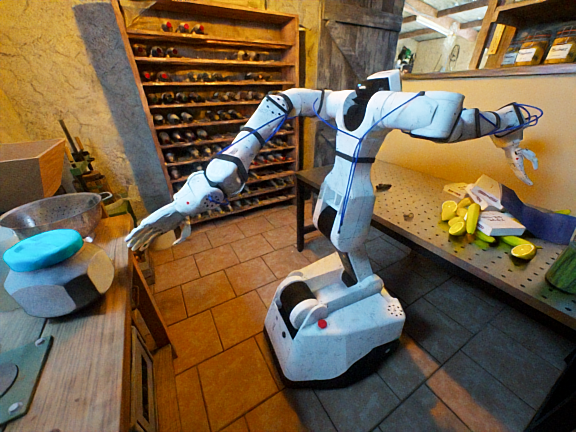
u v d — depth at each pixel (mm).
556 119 1059
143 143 2065
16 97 1584
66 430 339
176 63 1846
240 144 686
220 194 649
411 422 1011
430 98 568
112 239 769
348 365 1040
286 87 2358
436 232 995
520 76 1121
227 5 1696
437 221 1075
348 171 811
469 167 1407
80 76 1695
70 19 1560
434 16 5575
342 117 815
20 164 801
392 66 2317
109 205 1748
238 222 2533
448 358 1251
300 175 1665
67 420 349
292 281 1119
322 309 994
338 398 1091
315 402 1079
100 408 361
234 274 1827
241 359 1254
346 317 1039
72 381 395
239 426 1007
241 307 1552
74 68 1663
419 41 7951
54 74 1627
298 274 1183
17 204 893
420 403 1071
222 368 1215
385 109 644
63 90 1681
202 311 1532
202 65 2006
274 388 1131
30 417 353
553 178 1116
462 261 839
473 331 1378
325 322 998
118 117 1898
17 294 435
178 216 661
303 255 2027
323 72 1942
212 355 1275
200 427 1005
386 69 2292
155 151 2136
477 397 1088
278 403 1078
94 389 384
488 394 1098
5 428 345
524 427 991
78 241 489
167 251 2098
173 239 2179
